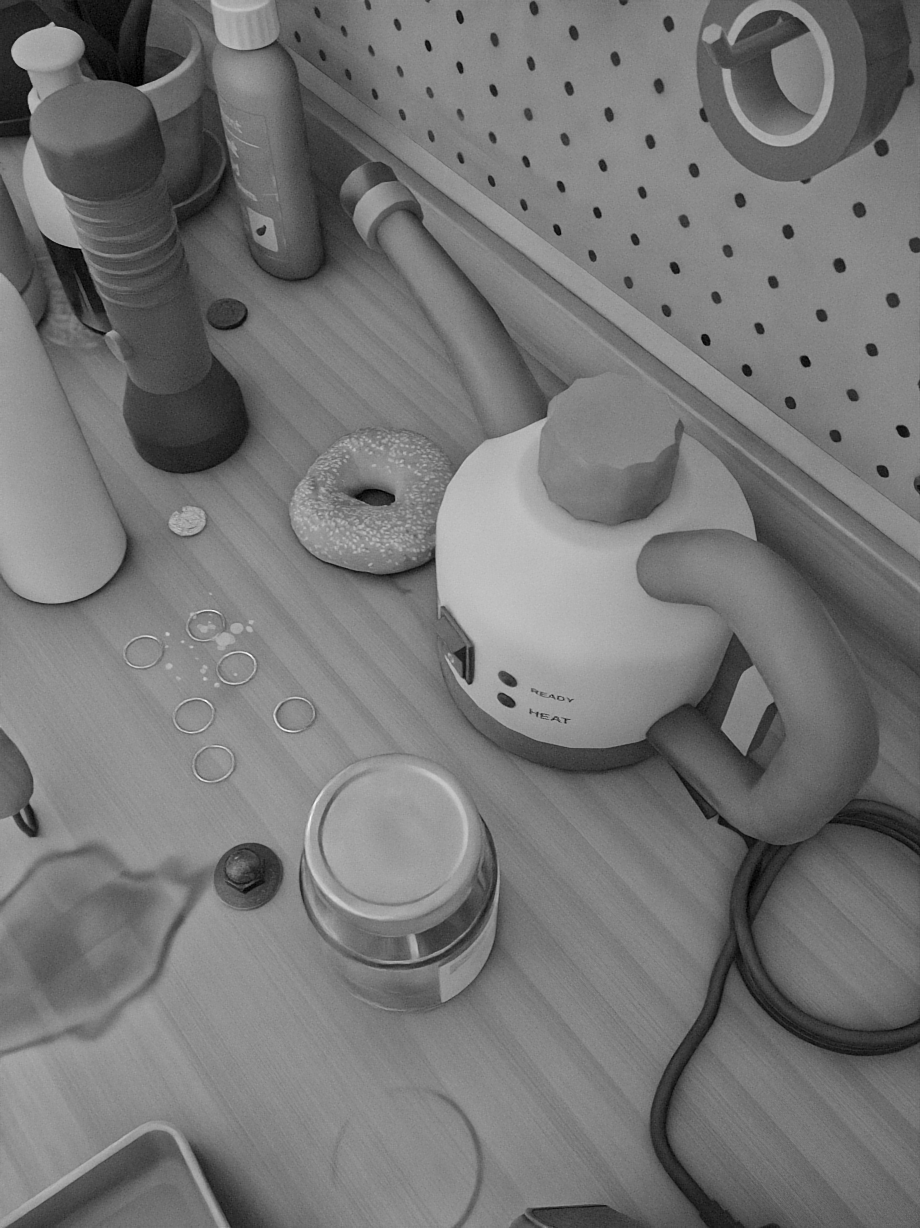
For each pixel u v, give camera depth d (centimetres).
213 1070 41.5
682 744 44.0
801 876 45.6
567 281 58.5
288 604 53.2
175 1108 40.8
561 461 38.0
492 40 49.1
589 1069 41.4
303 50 63.0
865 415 43.5
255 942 44.2
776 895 45.1
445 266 45.9
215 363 55.9
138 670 51.2
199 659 51.5
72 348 63.2
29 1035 42.2
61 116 43.1
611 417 38.4
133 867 45.9
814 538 51.3
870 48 29.1
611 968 43.5
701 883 45.4
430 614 52.9
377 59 57.4
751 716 38.5
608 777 48.1
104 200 44.7
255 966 43.6
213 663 51.4
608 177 48.0
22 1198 39.2
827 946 44.0
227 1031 42.3
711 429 53.0
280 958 43.8
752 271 44.2
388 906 34.3
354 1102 40.8
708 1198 38.1
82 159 42.7
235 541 55.4
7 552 49.1
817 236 40.5
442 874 35.0
